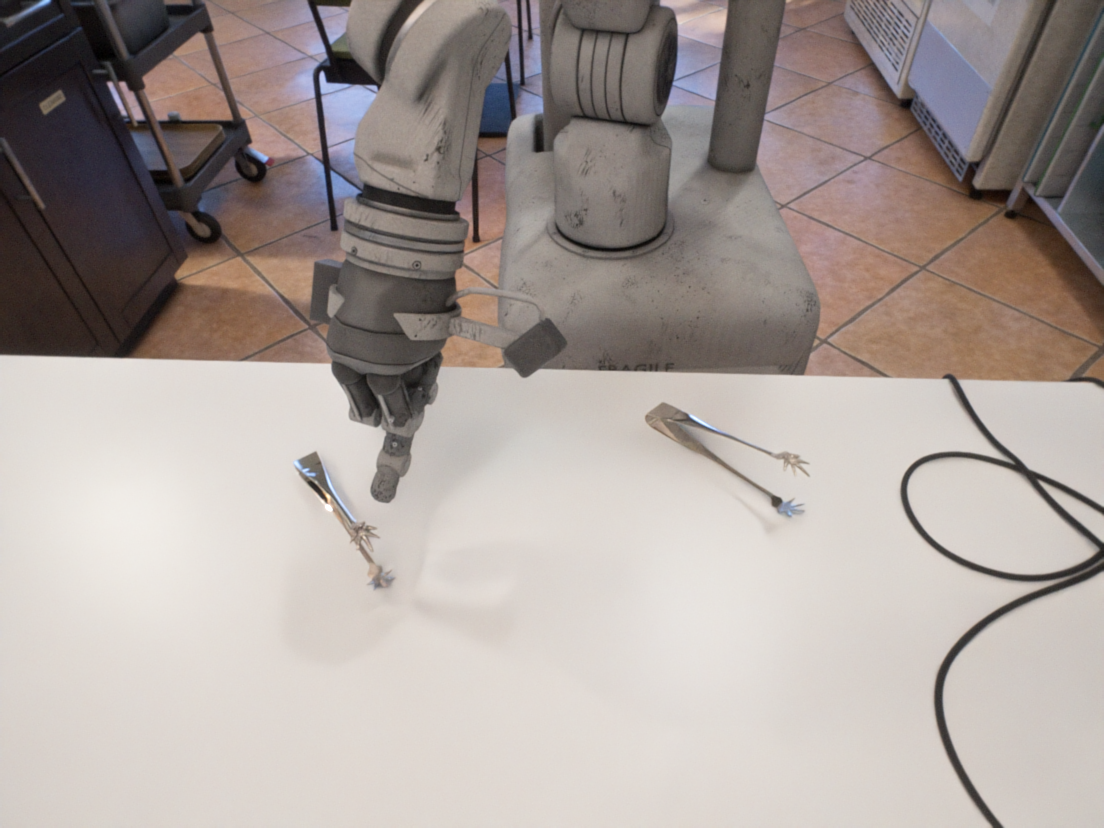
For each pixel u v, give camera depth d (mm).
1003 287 1819
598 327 612
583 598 404
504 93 2750
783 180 2248
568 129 634
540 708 361
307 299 1882
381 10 288
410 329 331
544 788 335
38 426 517
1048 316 1732
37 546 442
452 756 346
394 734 355
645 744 347
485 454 484
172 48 1858
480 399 522
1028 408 497
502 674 375
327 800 334
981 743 343
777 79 2822
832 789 331
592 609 399
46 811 335
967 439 479
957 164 2131
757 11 634
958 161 2126
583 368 643
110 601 413
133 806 335
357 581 417
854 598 399
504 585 412
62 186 1452
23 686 379
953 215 2070
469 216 2155
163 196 1948
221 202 2267
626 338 619
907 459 468
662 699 363
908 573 409
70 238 1472
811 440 483
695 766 340
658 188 613
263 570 424
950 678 365
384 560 427
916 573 409
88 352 1539
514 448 487
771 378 527
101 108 1556
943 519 434
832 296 1817
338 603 407
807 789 331
